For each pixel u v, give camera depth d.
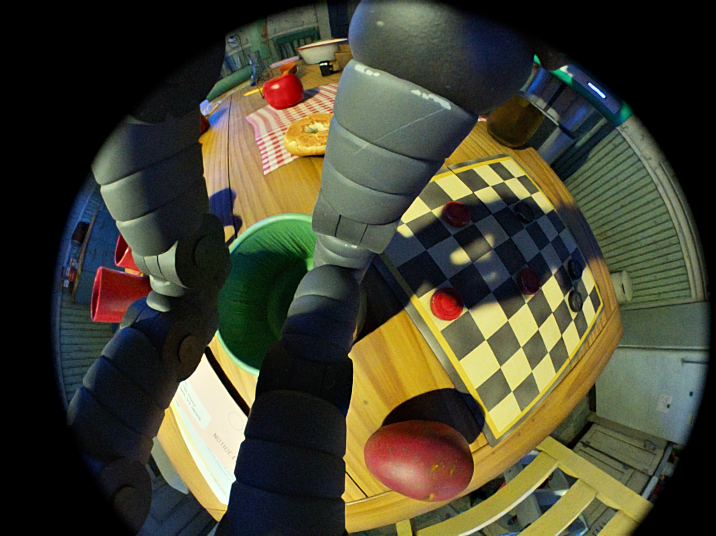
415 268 0.156
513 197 0.165
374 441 0.115
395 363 0.156
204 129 0.162
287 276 0.143
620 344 0.585
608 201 0.539
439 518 0.842
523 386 0.153
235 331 0.090
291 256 0.125
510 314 0.156
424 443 0.100
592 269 0.168
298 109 0.172
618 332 0.165
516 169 0.168
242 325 0.099
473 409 0.151
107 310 0.072
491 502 0.221
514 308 0.157
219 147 0.169
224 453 0.137
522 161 0.175
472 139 0.175
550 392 0.159
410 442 0.102
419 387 0.155
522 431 0.154
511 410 0.151
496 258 0.159
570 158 0.622
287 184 0.164
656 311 0.386
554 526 0.093
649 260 0.385
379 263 0.156
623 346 0.556
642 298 0.534
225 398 0.141
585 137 0.374
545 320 0.157
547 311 0.158
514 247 0.160
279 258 0.119
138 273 0.148
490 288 0.157
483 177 0.165
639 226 0.373
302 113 0.172
